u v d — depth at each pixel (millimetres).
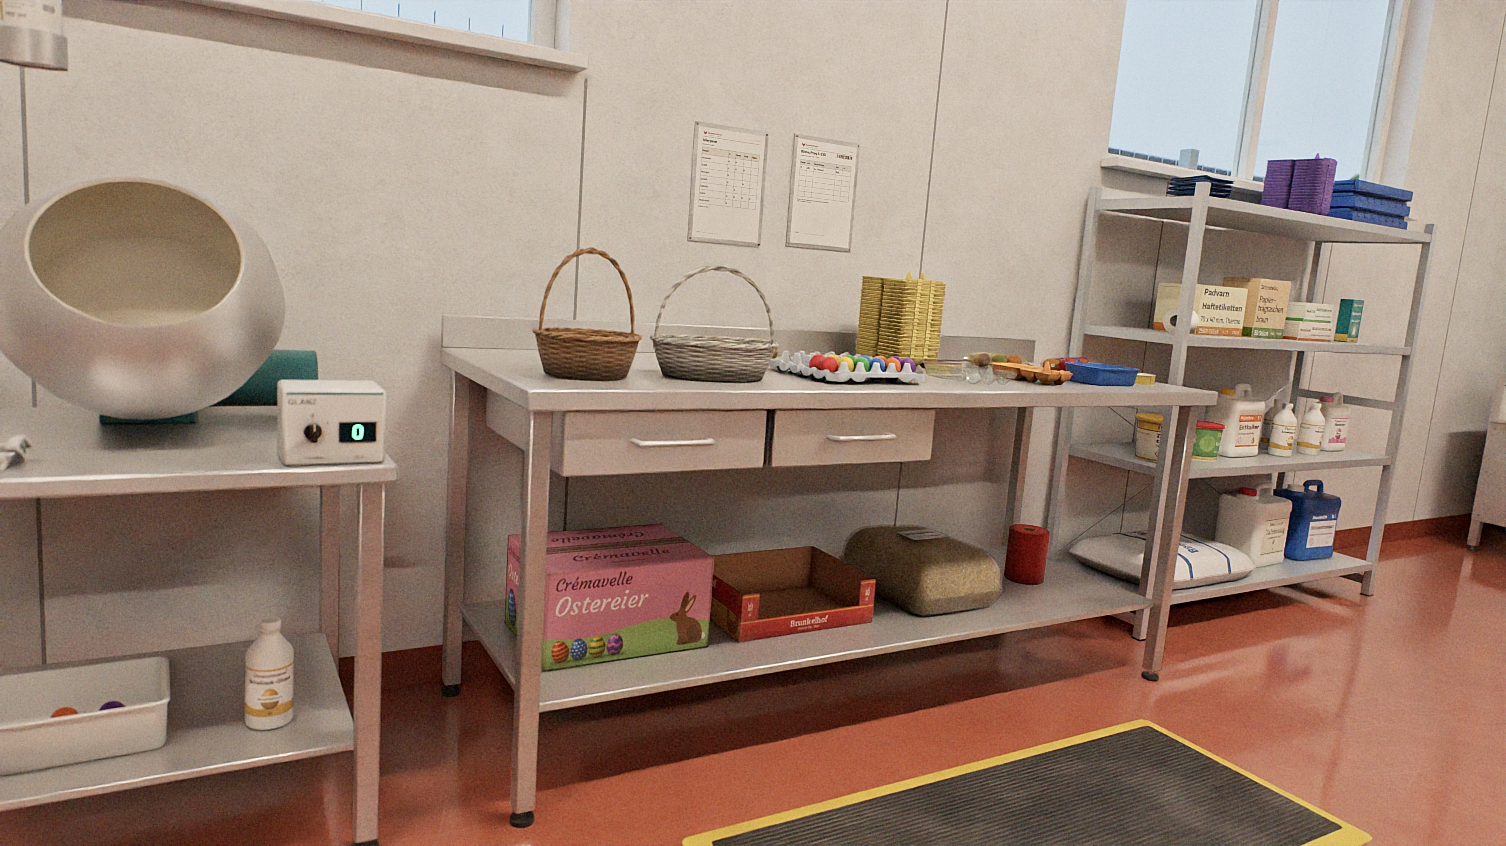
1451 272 4740
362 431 1624
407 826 1856
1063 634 3184
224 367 1629
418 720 2275
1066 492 3587
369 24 2087
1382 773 2379
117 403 1565
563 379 1875
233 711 1817
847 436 2065
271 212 2119
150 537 2106
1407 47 4371
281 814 1864
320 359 2219
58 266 1722
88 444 1629
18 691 1711
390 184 2231
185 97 2004
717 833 1900
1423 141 4415
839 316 2933
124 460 1538
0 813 1800
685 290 2657
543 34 2451
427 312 2321
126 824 1796
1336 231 3518
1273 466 3403
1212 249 3779
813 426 2058
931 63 2948
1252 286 3397
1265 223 3415
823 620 2395
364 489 1645
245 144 2072
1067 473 3572
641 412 1848
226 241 1832
